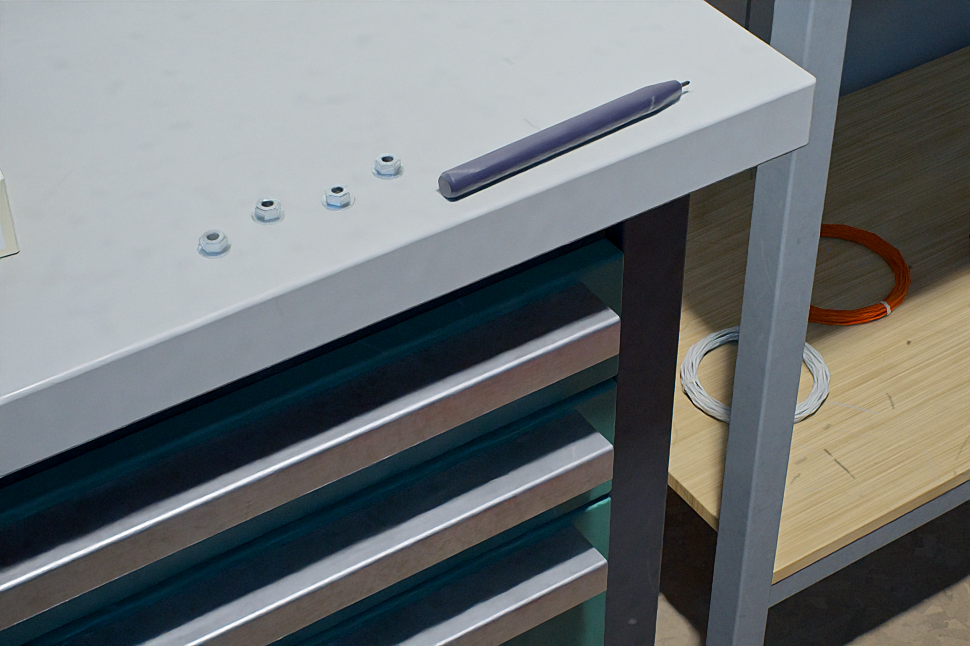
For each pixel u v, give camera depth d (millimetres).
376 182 820
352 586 908
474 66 892
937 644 1746
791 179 1210
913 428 1615
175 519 813
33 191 817
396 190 815
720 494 1556
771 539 1450
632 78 883
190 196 813
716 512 1540
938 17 2075
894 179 1896
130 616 881
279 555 910
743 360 1339
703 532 1858
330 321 790
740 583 1464
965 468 1577
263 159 834
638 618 1159
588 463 961
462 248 810
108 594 866
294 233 792
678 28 917
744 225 1839
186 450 841
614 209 852
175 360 752
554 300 920
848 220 1844
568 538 1036
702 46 904
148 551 814
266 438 846
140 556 813
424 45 907
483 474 951
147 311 753
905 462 1583
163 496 819
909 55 2084
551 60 895
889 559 1829
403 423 862
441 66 892
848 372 1671
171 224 798
